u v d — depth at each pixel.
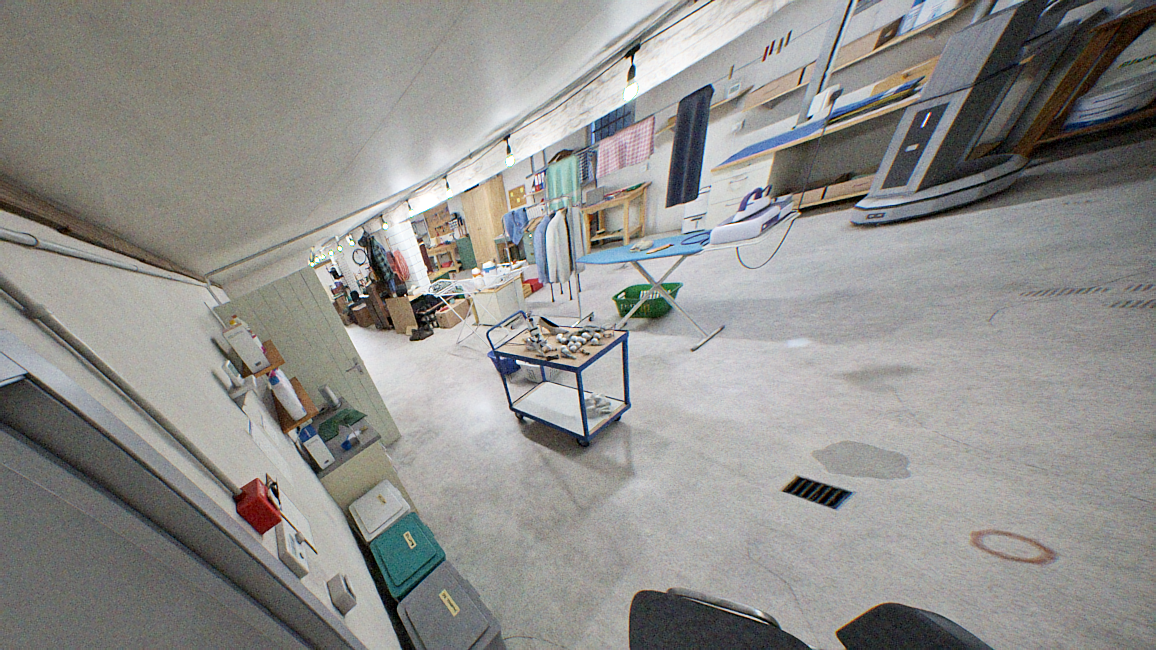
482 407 3.426
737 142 4.651
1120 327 2.019
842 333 2.519
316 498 1.537
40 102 0.507
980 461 1.686
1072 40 3.338
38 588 0.455
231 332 1.577
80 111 0.545
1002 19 2.813
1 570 0.433
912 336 2.320
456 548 2.170
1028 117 3.550
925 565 1.455
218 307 2.423
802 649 1.030
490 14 0.848
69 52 0.451
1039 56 3.434
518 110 2.502
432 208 10.335
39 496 0.424
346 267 10.440
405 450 3.318
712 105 4.540
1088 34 3.321
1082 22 3.207
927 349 2.213
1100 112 3.146
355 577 1.287
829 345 2.468
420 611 1.369
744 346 2.743
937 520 1.554
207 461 0.620
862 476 1.748
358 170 1.730
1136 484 1.529
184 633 0.566
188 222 1.304
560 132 2.836
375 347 6.843
